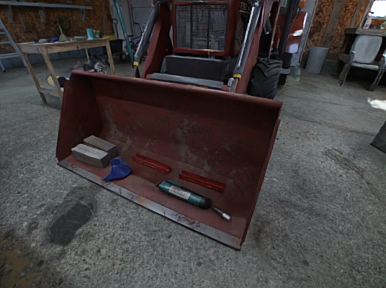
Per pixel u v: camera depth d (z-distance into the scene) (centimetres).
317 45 444.3
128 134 148.8
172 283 72.2
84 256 79.4
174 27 139.9
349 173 130.0
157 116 126.1
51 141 156.7
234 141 109.6
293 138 169.7
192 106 109.7
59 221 93.3
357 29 326.4
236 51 141.1
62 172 124.4
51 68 189.0
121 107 137.3
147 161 133.7
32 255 78.4
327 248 84.5
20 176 119.7
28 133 167.4
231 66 167.9
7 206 99.3
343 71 373.5
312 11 410.7
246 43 109.8
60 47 191.4
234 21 123.2
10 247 80.6
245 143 107.0
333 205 105.9
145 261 79.0
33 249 80.6
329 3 393.7
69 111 128.7
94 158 122.9
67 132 131.5
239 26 131.2
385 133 151.0
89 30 219.7
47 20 488.2
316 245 85.8
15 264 74.8
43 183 115.2
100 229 90.8
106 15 644.2
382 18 367.2
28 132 169.0
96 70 250.8
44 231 88.2
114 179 118.1
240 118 100.2
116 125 151.0
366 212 101.6
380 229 92.5
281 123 195.1
